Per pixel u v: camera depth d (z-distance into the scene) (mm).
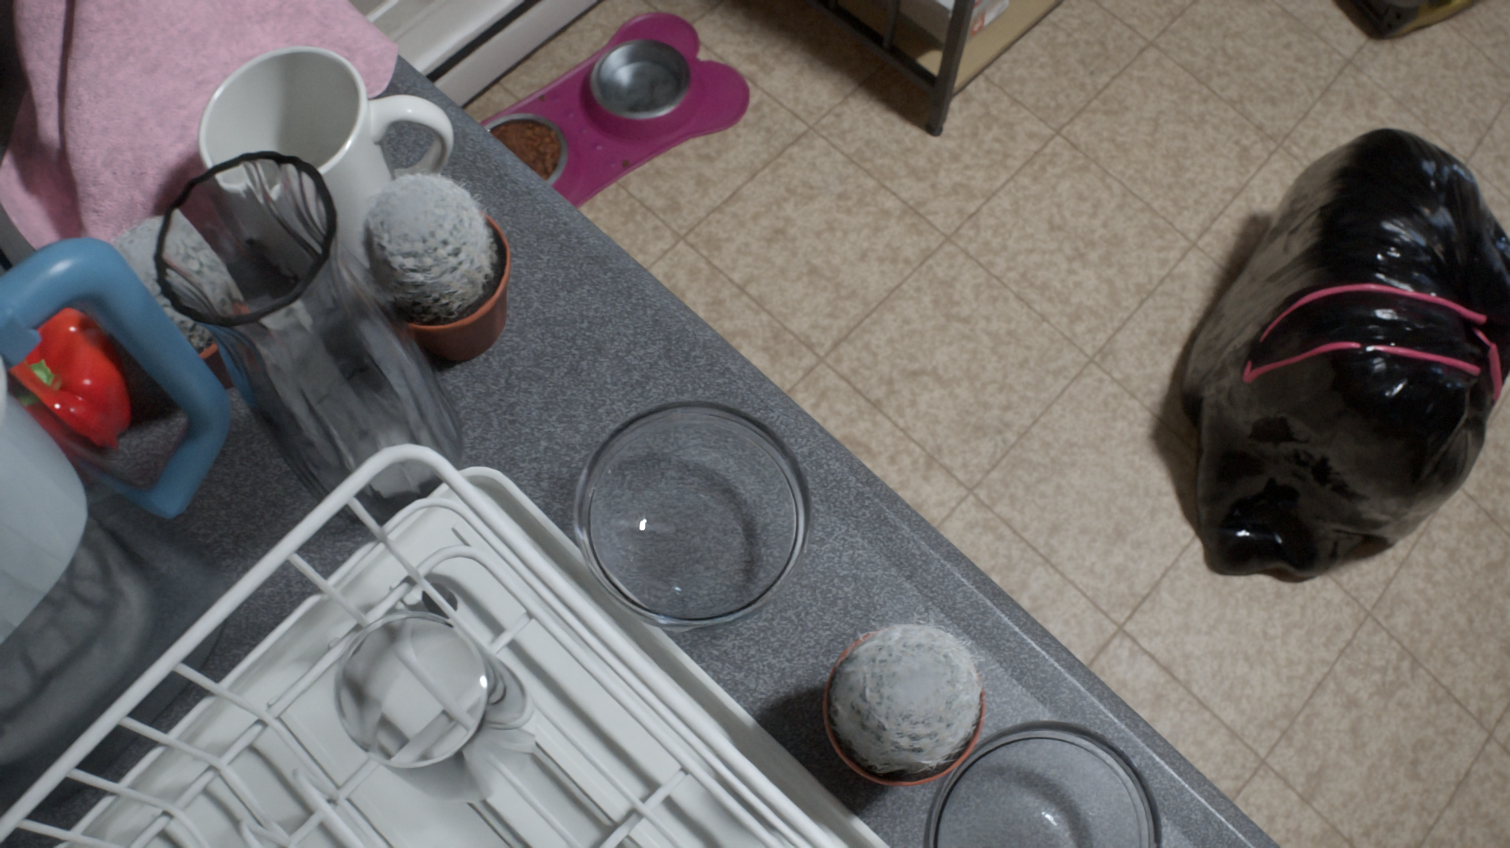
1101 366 1608
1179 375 1603
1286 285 1352
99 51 601
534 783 532
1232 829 527
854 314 1633
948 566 572
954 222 1681
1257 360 1329
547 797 530
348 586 554
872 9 1692
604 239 635
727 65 1765
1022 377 1602
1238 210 1694
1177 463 1561
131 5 612
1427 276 1257
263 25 677
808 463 590
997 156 1719
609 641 425
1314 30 1818
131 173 604
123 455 593
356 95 576
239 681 534
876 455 1566
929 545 576
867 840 514
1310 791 1410
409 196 519
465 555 541
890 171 1709
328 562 575
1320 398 1265
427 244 516
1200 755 1430
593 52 1783
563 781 532
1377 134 1332
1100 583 1507
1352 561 1512
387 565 565
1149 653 1475
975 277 1652
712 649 561
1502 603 1488
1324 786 1411
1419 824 1389
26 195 646
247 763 533
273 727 512
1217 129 1742
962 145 1725
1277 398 1316
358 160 556
